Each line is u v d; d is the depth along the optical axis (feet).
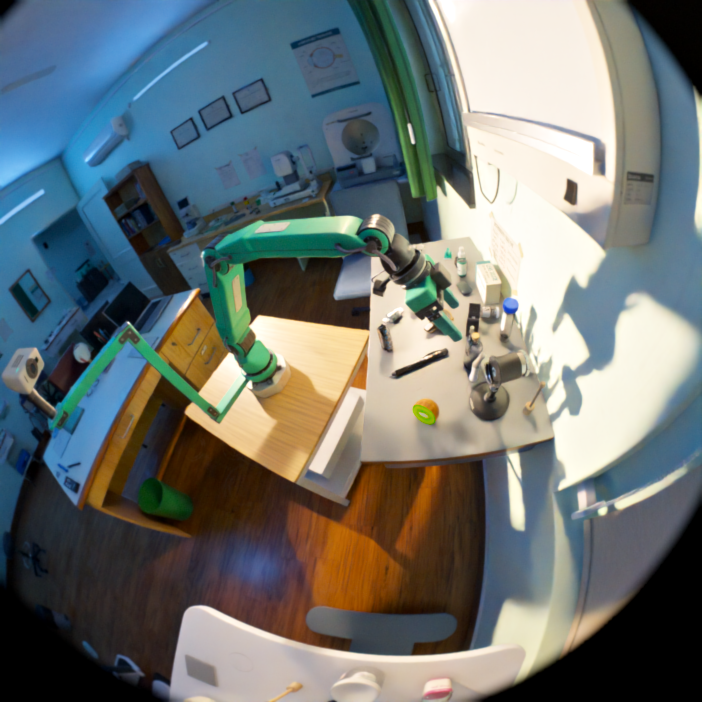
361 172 6.479
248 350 2.604
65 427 2.758
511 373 1.148
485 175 1.878
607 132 0.270
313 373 2.921
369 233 1.222
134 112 6.569
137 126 6.981
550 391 1.207
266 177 8.155
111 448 2.508
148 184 8.092
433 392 1.687
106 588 1.760
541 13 0.212
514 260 1.692
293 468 2.105
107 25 2.277
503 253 1.908
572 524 0.653
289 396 2.774
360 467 3.670
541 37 0.297
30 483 4.237
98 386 3.447
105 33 2.539
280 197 7.207
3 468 3.205
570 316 0.981
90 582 1.725
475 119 1.054
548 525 0.804
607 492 0.584
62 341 7.541
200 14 4.164
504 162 0.982
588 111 0.314
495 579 1.204
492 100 0.862
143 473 4.467
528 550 0.902
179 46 4.955
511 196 1.486
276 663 0.380
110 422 2.662
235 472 4.158
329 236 1.289
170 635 1.198
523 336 1.681
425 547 2.343
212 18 4.334
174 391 4.933
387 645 1.065
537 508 1.036
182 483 4.140
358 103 6.150
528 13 0.260
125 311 4.470
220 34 4.792
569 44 0.214
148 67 5.365
